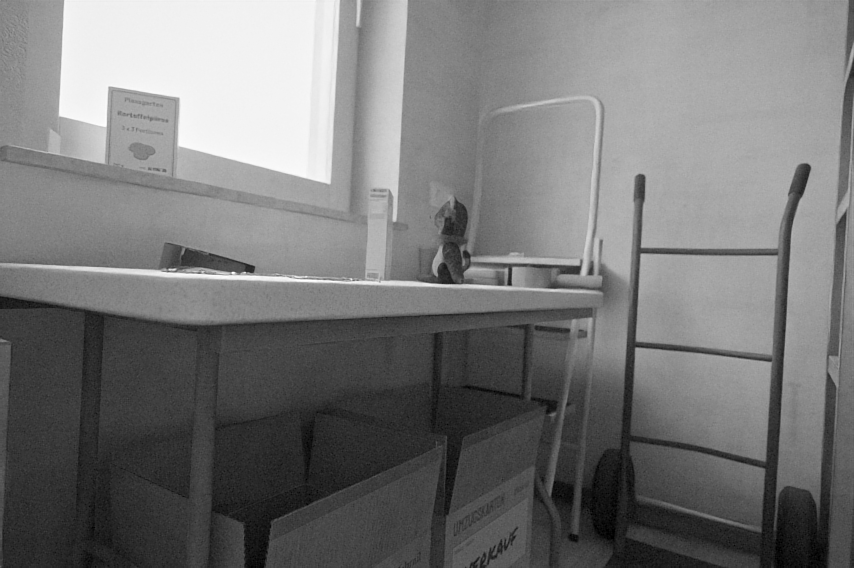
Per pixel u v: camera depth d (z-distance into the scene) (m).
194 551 0.609
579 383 1.853
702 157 1.654
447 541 1.022
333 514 0.717
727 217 1.612
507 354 2.010
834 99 1.473
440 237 0.998
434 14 1.815
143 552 0.749
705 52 1.656
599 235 1.826
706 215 1.644
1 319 0.852
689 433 1.656
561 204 1.905
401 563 0.889
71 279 0.534
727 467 1.596
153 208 1.047
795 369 1.508
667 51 1.718
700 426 1.639
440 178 1.895
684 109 1.686
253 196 1.204
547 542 1.551
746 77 1.592
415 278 1.797
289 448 1.111
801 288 1.505
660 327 1.710
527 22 1.996
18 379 0.875
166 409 1.089
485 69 2.091
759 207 1.566
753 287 1.570
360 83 1.791
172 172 1.099
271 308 0.493
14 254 0.863
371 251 1.134
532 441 1.288
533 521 1.684
